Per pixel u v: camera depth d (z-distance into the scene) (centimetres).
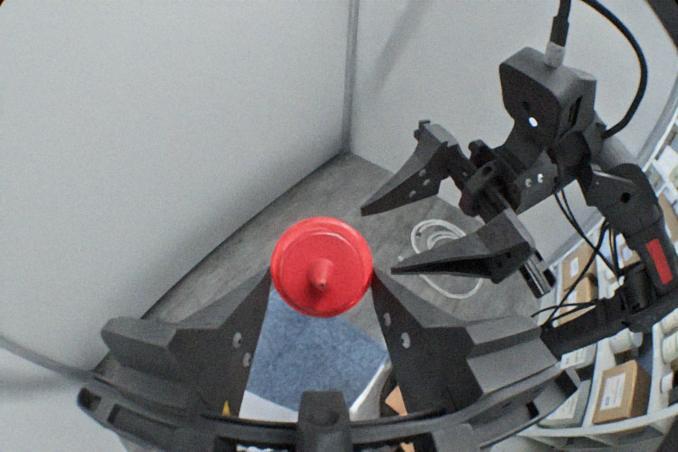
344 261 10.7
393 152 76.9
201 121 38.8
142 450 25.7
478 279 57.8
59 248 22.5
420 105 59.6
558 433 50.4
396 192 16.7
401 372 8.6
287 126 59.6
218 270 56.7
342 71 63.2
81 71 14.8
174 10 20.8
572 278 116.5
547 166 12.9
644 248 10.4
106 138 24.4
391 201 17.3
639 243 10.6
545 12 22.2
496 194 13.5
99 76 17.9
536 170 12.9
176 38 24.6
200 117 38.2
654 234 8.8
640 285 14.3
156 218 40.7
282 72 47.3
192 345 5.1
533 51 7.7
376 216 69.8
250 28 33.9
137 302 43.8
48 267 20.7
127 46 18.8
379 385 42.3
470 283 57.0
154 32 20.9
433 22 40.7
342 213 70.0
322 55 53.1
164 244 45.4
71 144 19.1
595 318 22.0
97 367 34.8
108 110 22.3
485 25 33.8
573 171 13.4
